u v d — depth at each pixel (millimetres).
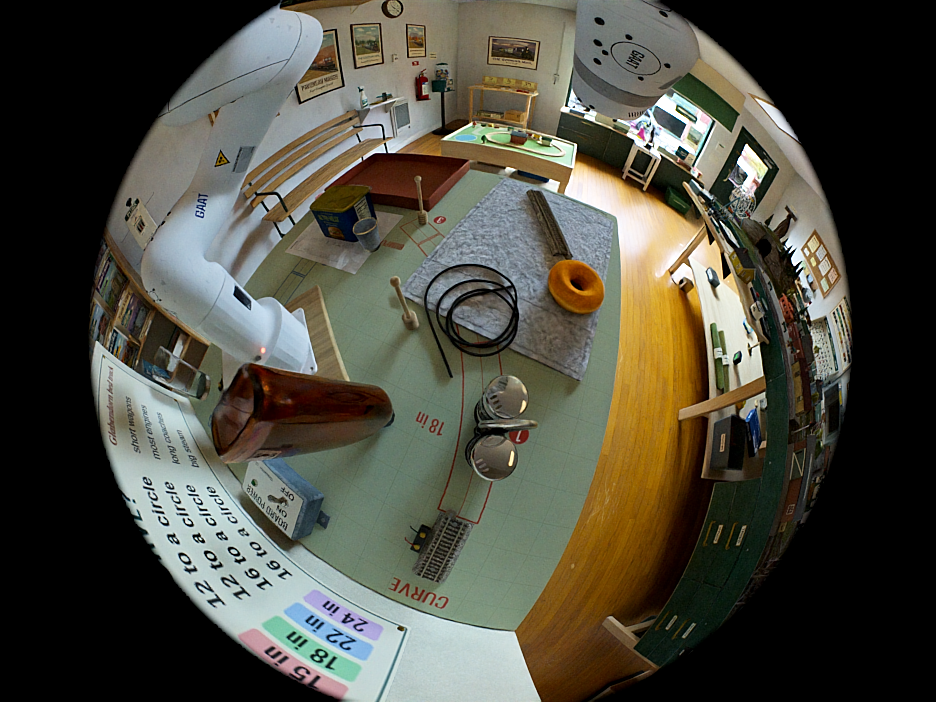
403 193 500
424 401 302
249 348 207
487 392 189
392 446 275
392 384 310
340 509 230
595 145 2422
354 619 103
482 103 2762
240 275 1271
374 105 1466
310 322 328
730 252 641
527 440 283
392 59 1266
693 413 948
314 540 201
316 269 399
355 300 367
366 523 226
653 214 2053
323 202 369
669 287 1535
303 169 1406
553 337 342
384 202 474
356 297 370
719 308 1178
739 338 1068
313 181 1352
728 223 740
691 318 1413
